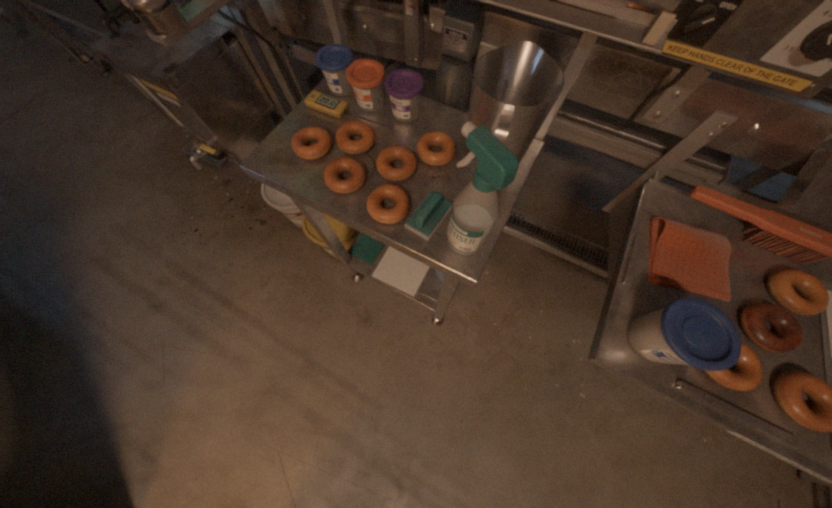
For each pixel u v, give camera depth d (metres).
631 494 1.093
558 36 0.529
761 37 0.354
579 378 1.251
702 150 0.659
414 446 1.153
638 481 1.109
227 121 1.081
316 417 1.193
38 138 1.782
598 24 0.395
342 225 1.252
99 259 1.468
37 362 1.276
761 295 0.513
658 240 0.540
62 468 1.125
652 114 0.557
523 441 1.160
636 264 0.536
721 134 0.535
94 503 1.083
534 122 0.440
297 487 1.102
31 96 1.926
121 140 1.776
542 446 1.154
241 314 1.359
